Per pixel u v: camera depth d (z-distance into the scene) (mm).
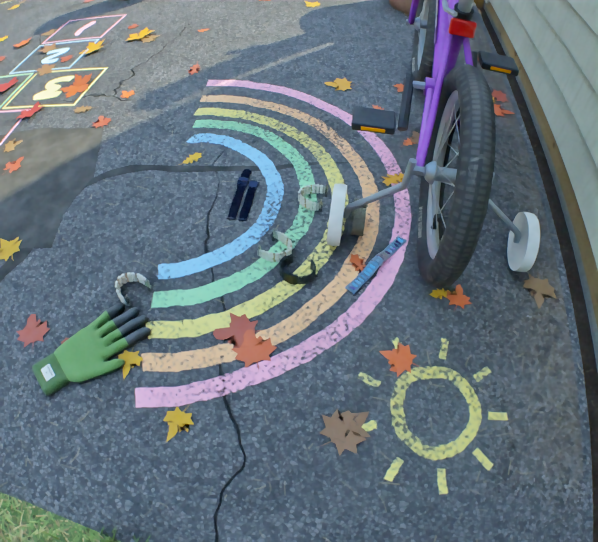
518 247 891
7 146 1174
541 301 881
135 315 836
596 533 625
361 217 923
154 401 744
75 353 772
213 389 763
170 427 717
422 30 1354
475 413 741
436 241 880
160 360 791
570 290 950
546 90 1207
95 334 796
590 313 900
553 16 1113
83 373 748
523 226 877
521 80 1442
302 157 1125
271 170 1094
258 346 812
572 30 998
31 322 823
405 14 1734
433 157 934
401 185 836
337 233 880
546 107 1201
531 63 1328
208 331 830
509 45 1573
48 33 1699
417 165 803
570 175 1031
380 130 953
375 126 950
